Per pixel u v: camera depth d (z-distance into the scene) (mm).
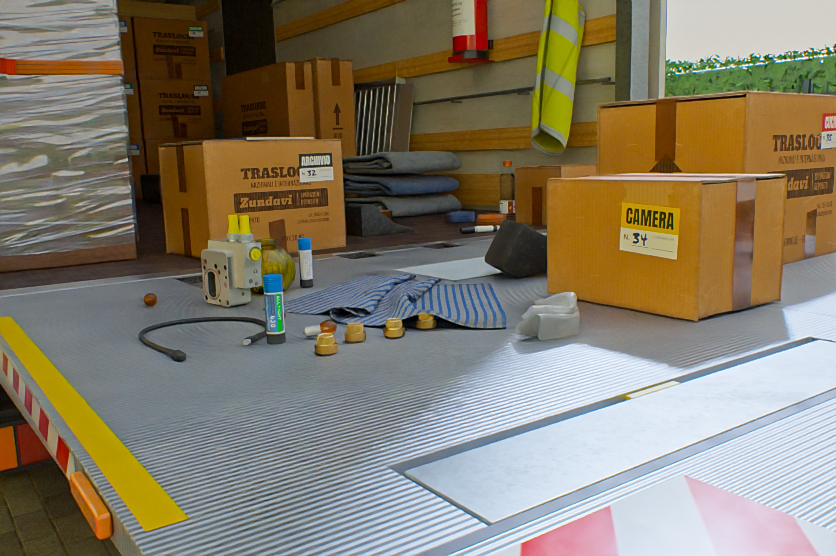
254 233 1947
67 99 1842
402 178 3105
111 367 940
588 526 506
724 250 1100
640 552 472
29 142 1805
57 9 1806
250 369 912
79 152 1871
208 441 682
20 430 1559
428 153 3152
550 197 1290
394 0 3674
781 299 1225
